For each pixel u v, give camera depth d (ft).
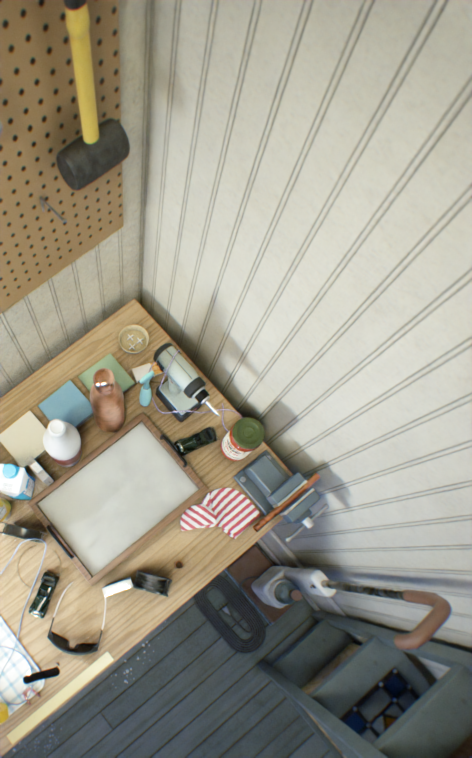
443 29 1.232
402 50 1.355
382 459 2.856
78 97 1.883
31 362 3.936
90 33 1.834
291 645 6.141
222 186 2.422
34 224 2.516
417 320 1.965
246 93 1.915
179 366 3.287
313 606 6.198
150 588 3.326
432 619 2.634
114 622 3.535
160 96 2.349
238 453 3.474
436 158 1.482
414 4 1.246
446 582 3.168
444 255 1.677
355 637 5.656
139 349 3.954
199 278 3.253
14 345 3.533
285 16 1.571
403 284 1.905
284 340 2.896
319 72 1.608
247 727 5.952
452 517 2.647
